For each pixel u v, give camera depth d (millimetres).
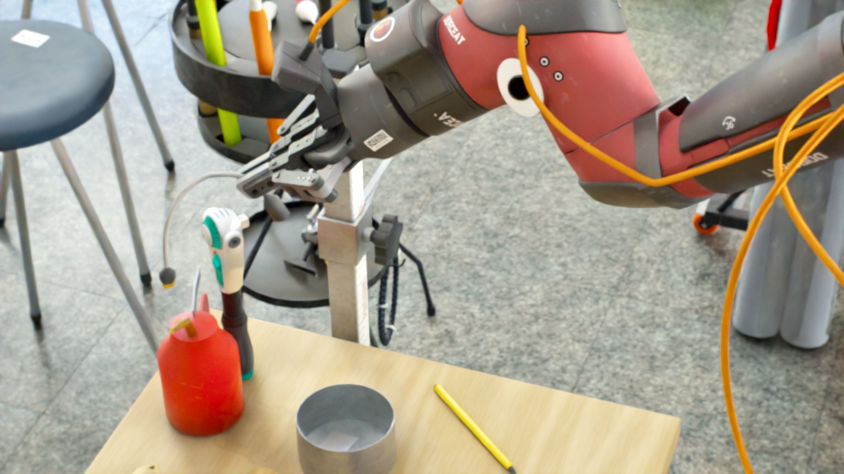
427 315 2972
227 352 1507
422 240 3145
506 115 3478
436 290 3027
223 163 3350
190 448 1528
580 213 3207
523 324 2951
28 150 3395
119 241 3150
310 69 1279
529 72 1218
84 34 2489
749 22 3779
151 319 2969
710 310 2976
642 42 3709
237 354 1519
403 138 1292
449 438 1536
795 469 2658
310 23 2421
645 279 3047
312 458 1474
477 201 3241
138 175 3320
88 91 2369
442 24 1257
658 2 3852
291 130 1352
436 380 1599
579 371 2852
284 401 1577
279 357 1627
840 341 2904
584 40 1206
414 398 1579
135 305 2678
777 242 2796
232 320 1552
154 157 3369
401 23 1245
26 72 2408
